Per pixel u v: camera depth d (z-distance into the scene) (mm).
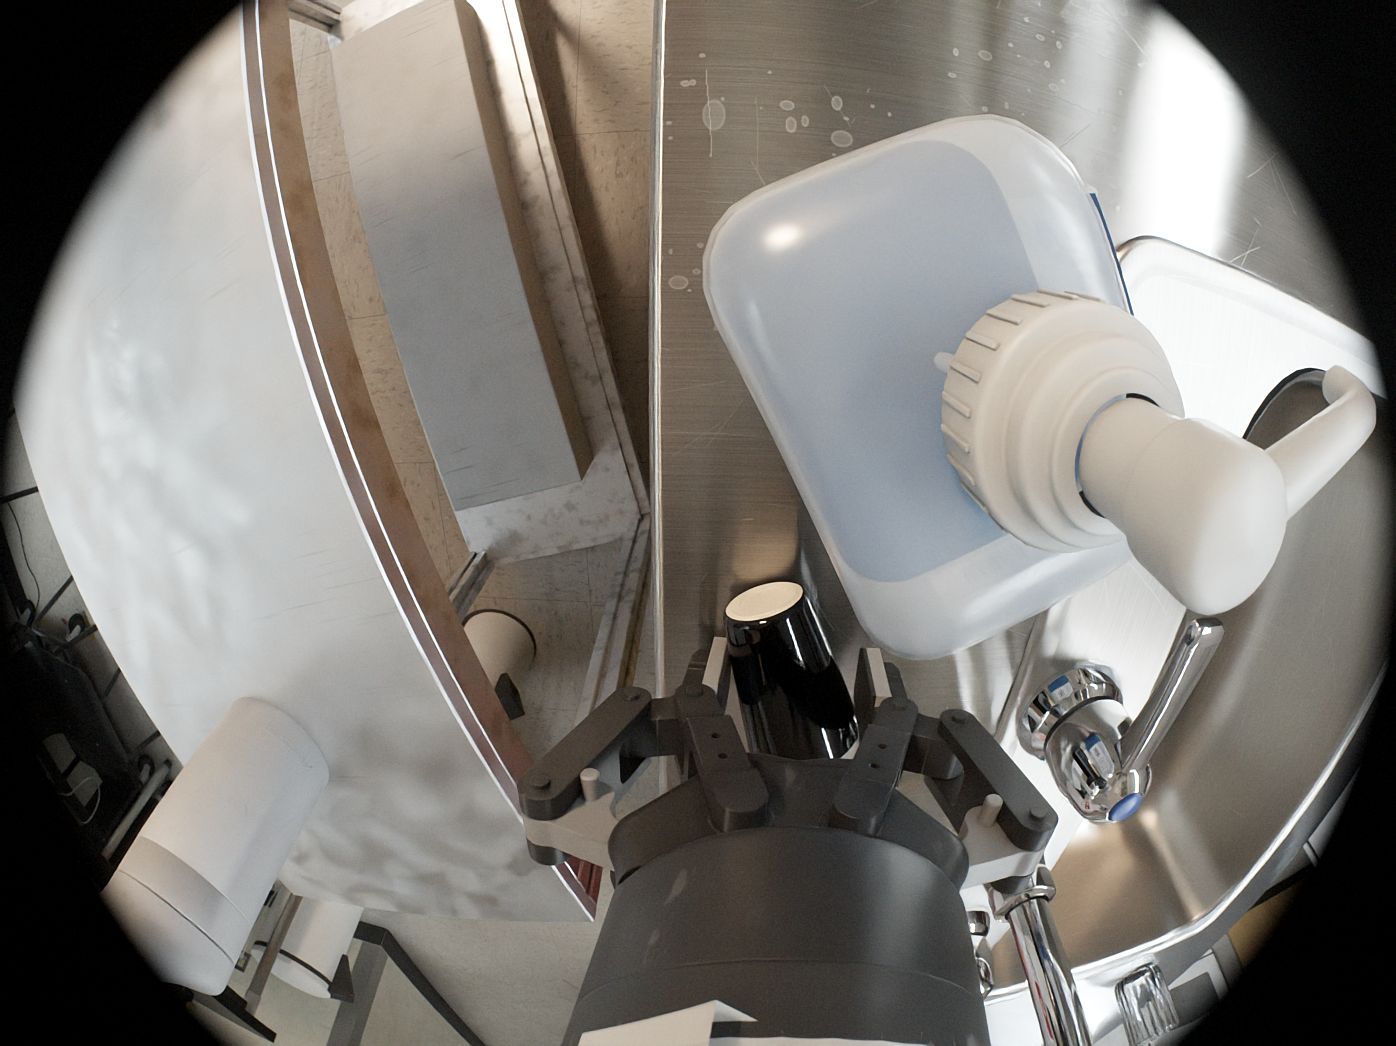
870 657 213
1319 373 171
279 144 217
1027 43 135
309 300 252
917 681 241
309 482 269
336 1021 1582
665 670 240
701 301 182
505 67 730
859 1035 57
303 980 1257
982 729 165
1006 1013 447
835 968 68
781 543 216
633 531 1006
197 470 267
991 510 105
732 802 129
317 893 455
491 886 409
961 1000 67
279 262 225
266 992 1585
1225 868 401
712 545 216
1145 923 430
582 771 148
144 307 224
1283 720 371
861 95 151
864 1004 62
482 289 797
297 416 255
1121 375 80
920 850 122
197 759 277
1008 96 146
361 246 984
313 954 1322
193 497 274
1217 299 165
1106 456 79
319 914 1450
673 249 175
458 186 731
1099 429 81
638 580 854
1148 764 189
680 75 150
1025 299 97
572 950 2005
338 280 1010
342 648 313
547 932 1944
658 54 148
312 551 286
